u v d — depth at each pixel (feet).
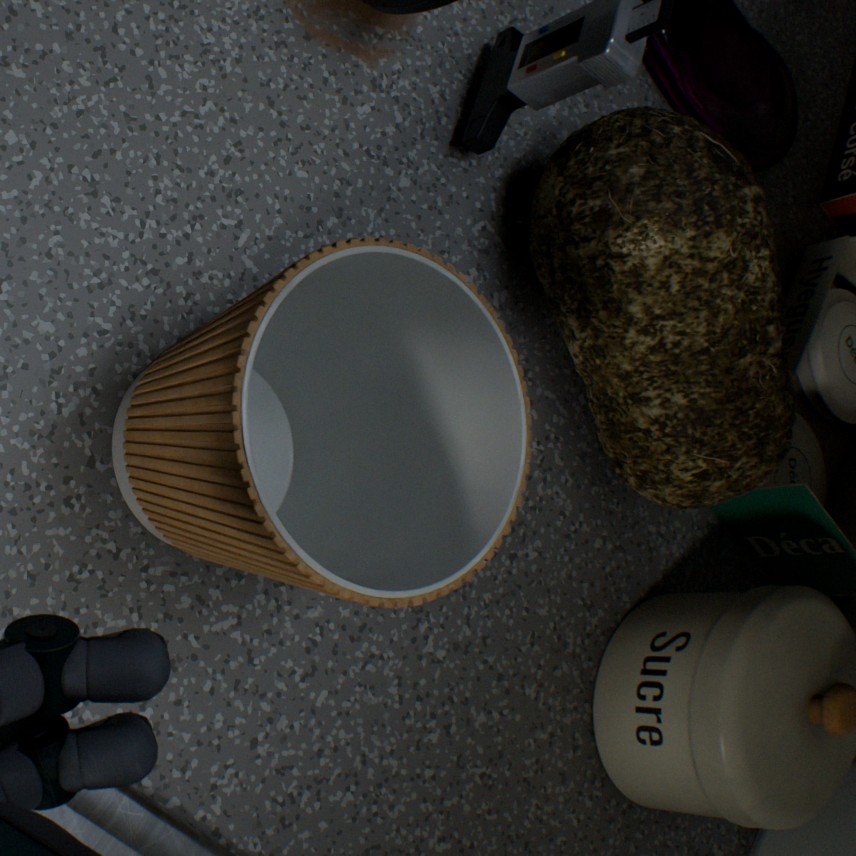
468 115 1.781
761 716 1.478
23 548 1.368
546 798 1.622
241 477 1.094
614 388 1.622
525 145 1.821
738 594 1.634
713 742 1.478
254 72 1.626
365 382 1.416
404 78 1.739
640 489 1.677
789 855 1.709
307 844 1.450
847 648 1.584
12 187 1.444
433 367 1.332
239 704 1.446
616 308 1.579
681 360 1.550
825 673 1.538
